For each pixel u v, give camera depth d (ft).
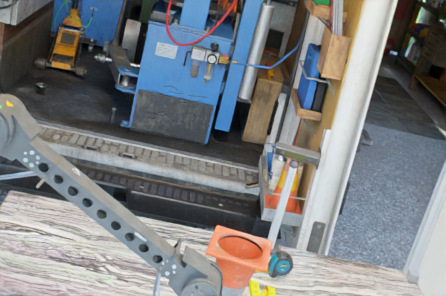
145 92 11.388
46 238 5.681
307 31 9.845
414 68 30.383
